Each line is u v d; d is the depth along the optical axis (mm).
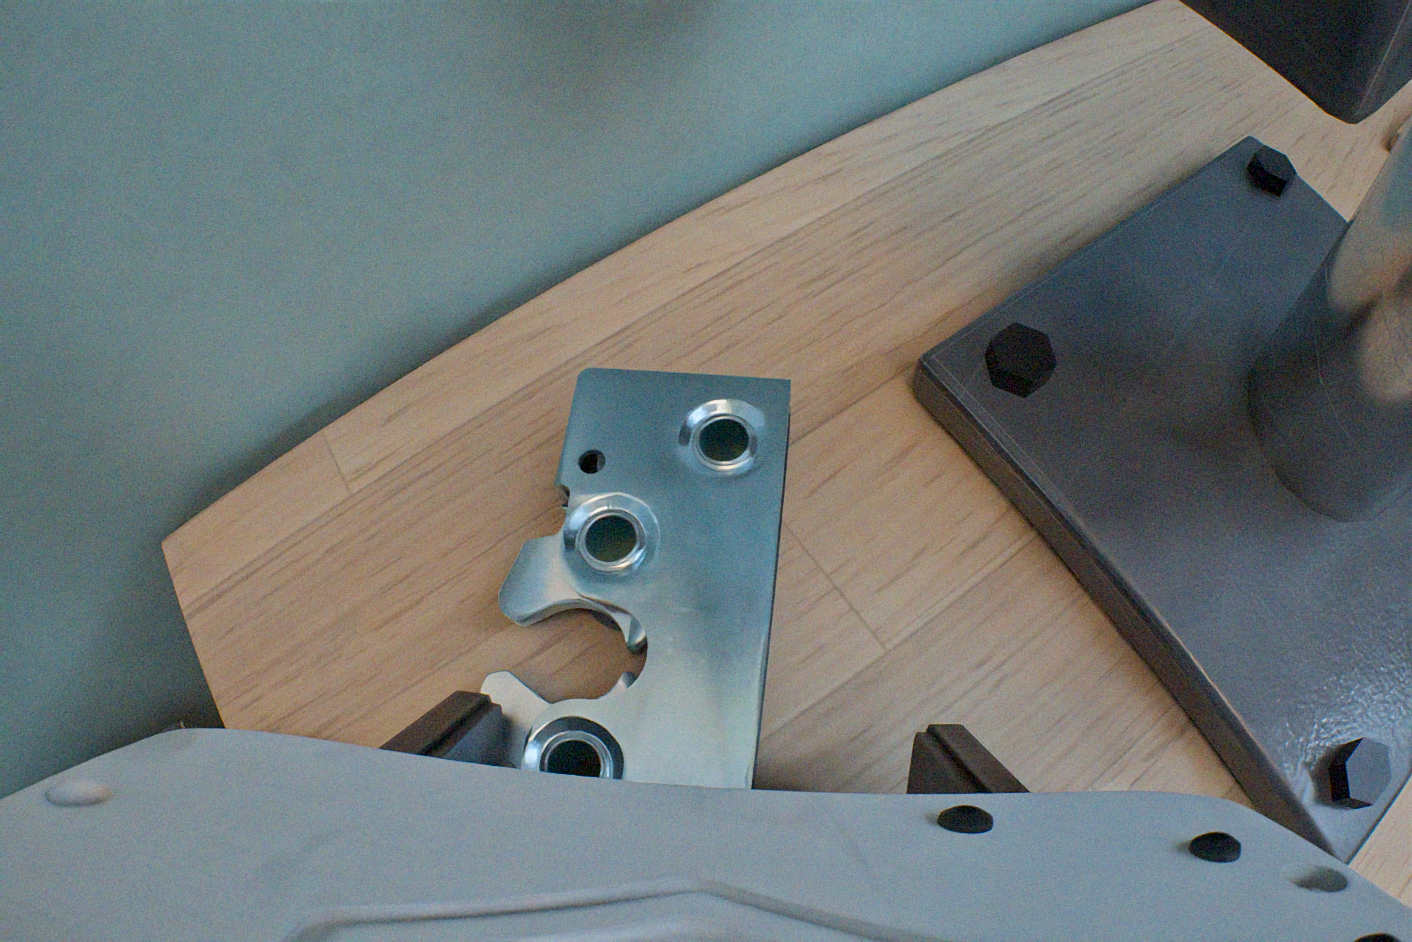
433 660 159
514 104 163
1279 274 169
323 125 139
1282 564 138
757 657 134
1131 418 155
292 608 165
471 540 170
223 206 138
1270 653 130
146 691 230
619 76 173
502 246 193
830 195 205
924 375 167
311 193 149
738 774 125
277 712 155
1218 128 213
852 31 201
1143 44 233
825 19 192
